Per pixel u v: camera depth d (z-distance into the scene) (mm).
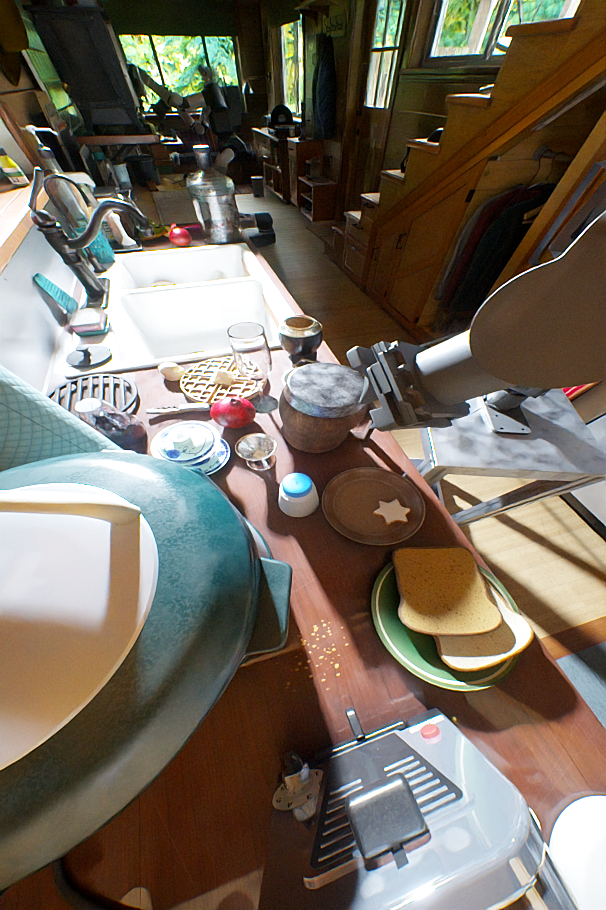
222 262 1190
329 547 422
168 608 166
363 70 2780
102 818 132
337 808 212
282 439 547
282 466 509
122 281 985
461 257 1647
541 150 1328
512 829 166
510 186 1448
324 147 3670
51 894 244
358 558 412
